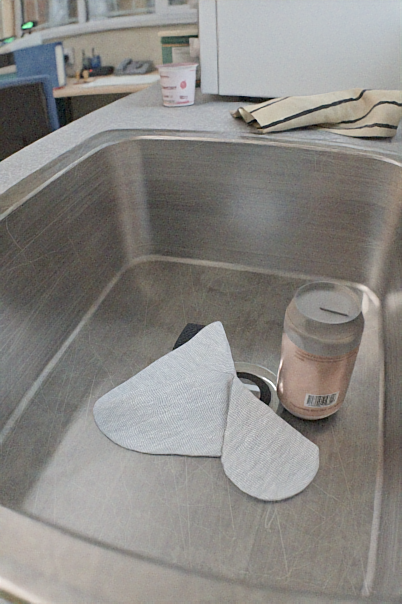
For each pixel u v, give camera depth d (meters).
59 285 0.462
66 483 0.335
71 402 0.410
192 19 2.205
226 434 0.369
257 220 0.552
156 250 0.616
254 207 0.544
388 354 0.428
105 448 0.367
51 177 0.429
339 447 0.359
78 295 0.501
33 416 0.394
